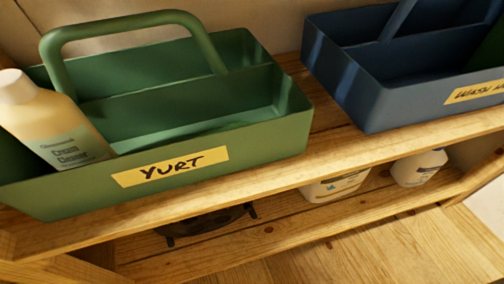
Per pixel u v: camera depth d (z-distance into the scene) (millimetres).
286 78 381
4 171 312
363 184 789
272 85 443
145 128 432
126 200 358
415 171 702
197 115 445
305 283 738
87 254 814
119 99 373
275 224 717
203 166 350
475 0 555
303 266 767
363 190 775
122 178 318
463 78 368
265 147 361
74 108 293
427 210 866
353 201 753
